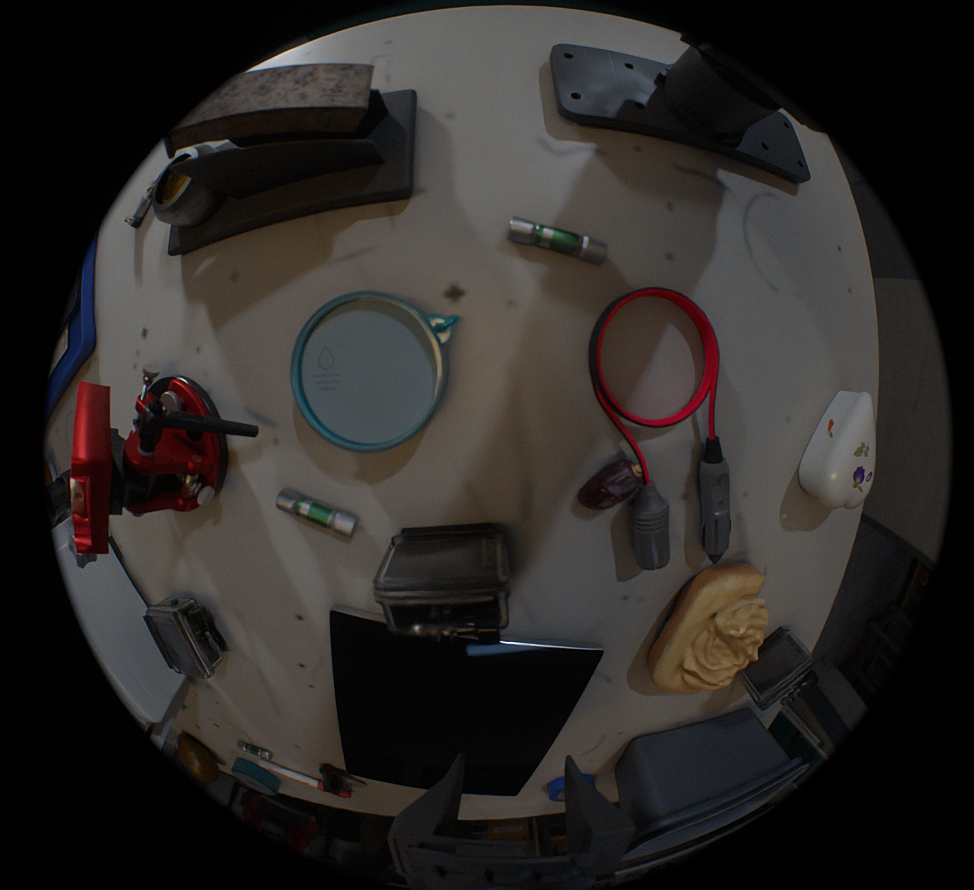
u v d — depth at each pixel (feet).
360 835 5.177
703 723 0.995
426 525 0.755
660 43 0.465
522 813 1.176
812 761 2.818
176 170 0.308
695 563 0.814
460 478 0.732
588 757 1.029
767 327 0.674
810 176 0.519
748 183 0.585
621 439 0.726
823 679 4.313
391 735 0.914
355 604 0.803
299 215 0.583
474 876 0.253
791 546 0.827
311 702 0.906
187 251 0.573
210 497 0.640
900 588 4.792
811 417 0.733
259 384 0.666
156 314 0.603
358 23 0.542
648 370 0.692
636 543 0.725
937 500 1.939
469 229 0.614
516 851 0.303
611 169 0.586
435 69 0.504
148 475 0.498
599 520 0.769
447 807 0.415
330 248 0.607
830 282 0.643
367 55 0.474
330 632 0.794
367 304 0.566
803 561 0.848
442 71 0.507
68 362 0.578
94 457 0.337
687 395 0.708
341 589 0.791
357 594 0.796
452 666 0.830
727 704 1.009
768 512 0.792
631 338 0.676
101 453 0.356
